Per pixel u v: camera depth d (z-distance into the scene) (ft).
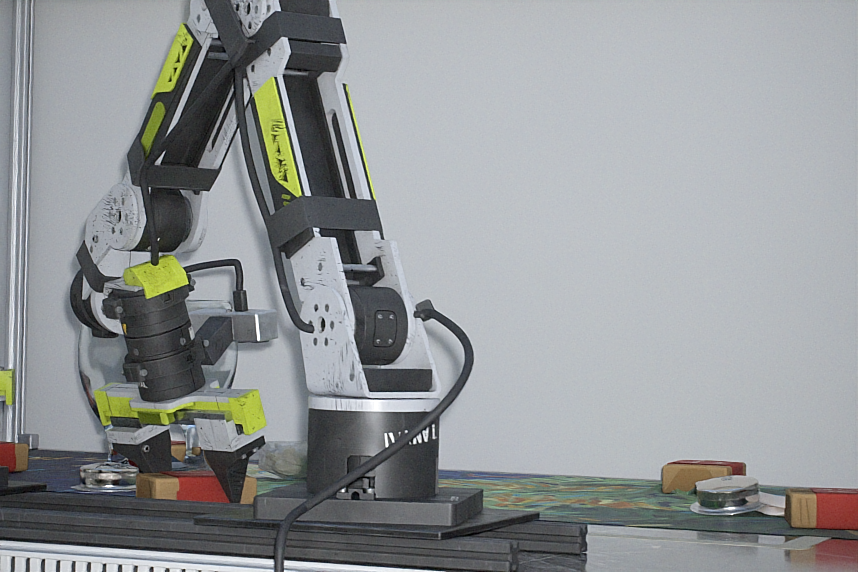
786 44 7.553
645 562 5.066
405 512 4.954
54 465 7.770
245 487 6.154
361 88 8.184
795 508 5.920
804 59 7.527
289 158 5.322
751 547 5.455
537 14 7.915
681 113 7.695
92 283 6.111
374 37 8.168
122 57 8.593
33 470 7.510
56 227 8.697
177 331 6.030
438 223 8.051
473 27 8.012
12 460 7.353
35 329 8.726
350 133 5.462
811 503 5.917
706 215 7.652
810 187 7.510
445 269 8.036
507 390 7.931
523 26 7.935
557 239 7.867
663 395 7.701
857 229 7.444
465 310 8.002
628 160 7.769
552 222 7.876
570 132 7.856
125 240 5.964
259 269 8.337
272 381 8.306
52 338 8.694
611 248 7.787
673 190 7.701
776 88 7.564
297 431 8.260
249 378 8.345
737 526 5.982
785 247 7.540
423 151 8.080
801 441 7.505
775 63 7.567
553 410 7.860
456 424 8.007
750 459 7.573
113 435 6.277
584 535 5.236
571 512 6.309
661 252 7.714
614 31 7.799
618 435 7.763
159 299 5.976
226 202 8.399
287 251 5.328
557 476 7.744
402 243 8.106
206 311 6.346
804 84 7.525
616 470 7.763
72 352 8.656
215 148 5.974
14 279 8.709
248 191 8.363
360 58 8.188
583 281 7.826
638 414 7.735
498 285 7.953
